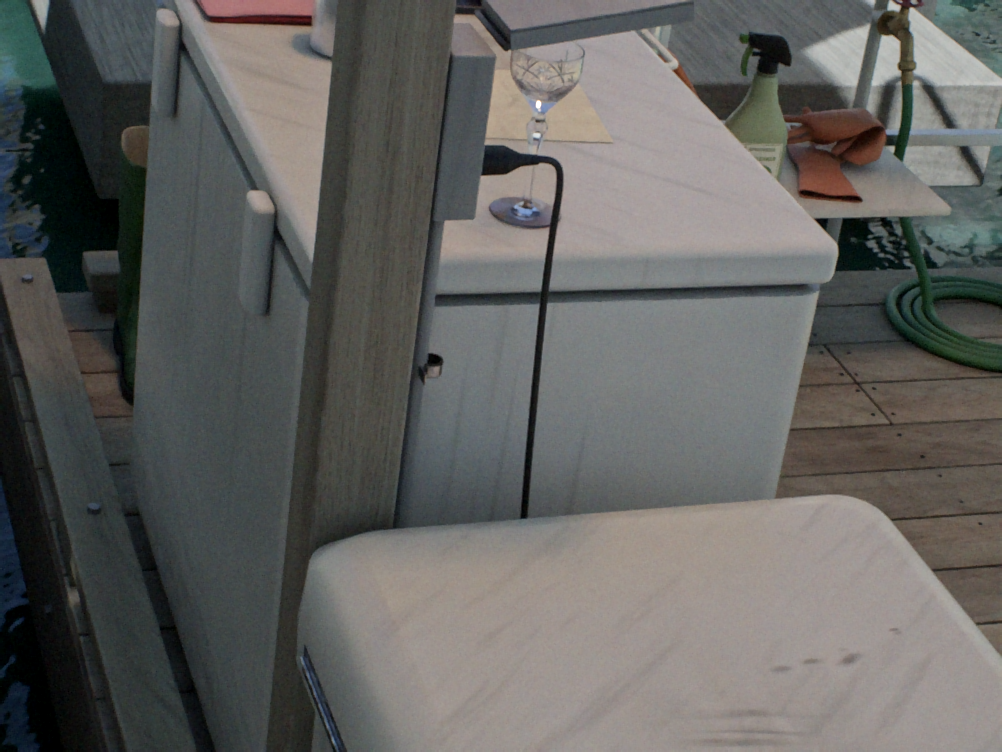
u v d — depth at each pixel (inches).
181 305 114.88
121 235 145.49
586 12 83.56
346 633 84.53
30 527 139.36
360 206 84.29
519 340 93.86
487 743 78.21
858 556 91.32
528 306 93.18
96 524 125.73
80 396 137.65
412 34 81.51
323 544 91.31
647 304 94.92
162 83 113.10
